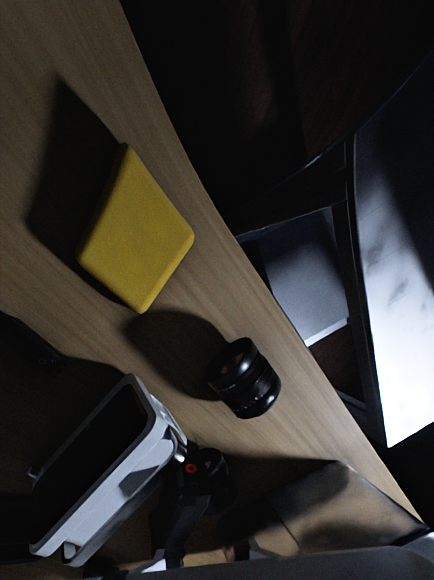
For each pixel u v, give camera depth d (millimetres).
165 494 343
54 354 296
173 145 281
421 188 412
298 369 419
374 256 427
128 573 149
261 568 140
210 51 859
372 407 595
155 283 297
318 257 884
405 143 385
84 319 309
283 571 137
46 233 276
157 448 293
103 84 263
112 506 307
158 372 357
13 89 255
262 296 358
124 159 259
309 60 927
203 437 416
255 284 350
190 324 345
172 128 278
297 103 939
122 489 301
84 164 269
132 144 273
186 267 319
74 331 311
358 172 377
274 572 136
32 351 285
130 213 270
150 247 283
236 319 360
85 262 274
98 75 261
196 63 855
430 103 382
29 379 316
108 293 306
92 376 335
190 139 882
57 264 285
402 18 983
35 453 351
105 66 262
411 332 508
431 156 402
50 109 259
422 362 546
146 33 824
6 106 255
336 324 1110
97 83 262
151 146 277
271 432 451
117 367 339
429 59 369
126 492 305
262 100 911
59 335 308
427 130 390
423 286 476
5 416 324
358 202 389
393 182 396
